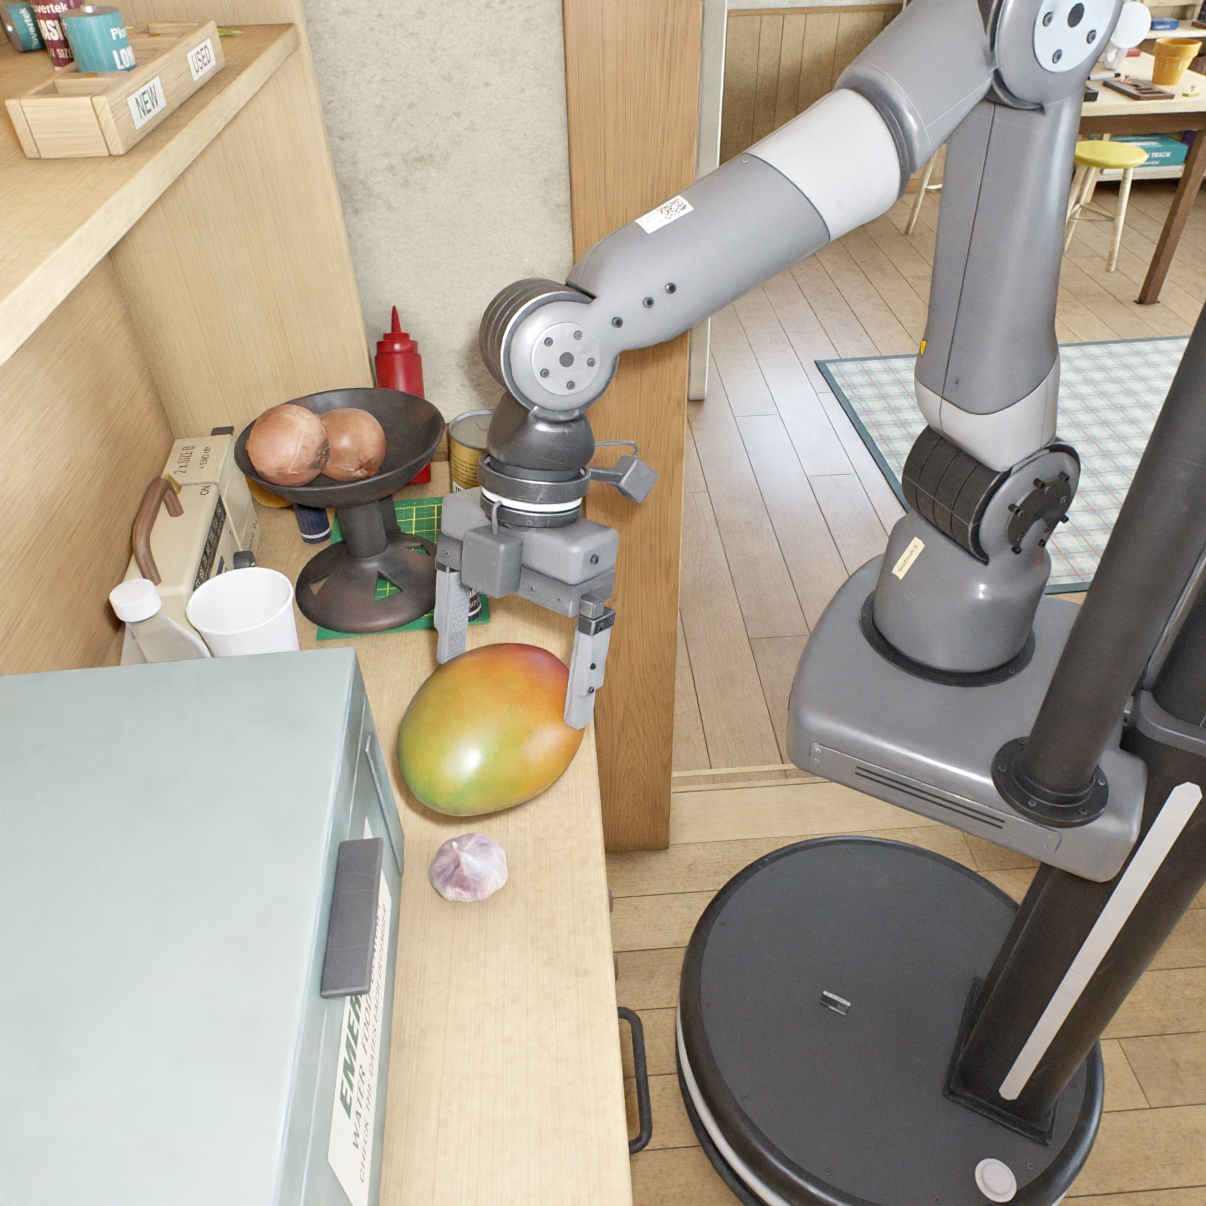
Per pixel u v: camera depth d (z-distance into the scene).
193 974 0.455
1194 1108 1.463
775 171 0.528
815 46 4.408
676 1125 1.459
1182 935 1.684
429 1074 0.628
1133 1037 1.552
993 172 0.606
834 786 1.953
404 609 0.965
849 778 0.850
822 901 1.463
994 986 1.153
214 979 0.452
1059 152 0.575
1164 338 3.507
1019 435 0.710
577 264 0.553
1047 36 0.518
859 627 0.922
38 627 0.831
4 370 0.803
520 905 0.723
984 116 0.598
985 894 1.467
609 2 0.925
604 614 0.584
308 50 0.903
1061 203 0.604
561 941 0.699
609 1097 0.614
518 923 0.711
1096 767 0.775
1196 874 0.849
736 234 0.527
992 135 0.597
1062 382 3.262
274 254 1.018
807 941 1.413
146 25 0.705
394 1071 0.629
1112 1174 1.395
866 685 0.861
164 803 0.534
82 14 0.562
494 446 0.561
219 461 0.978
